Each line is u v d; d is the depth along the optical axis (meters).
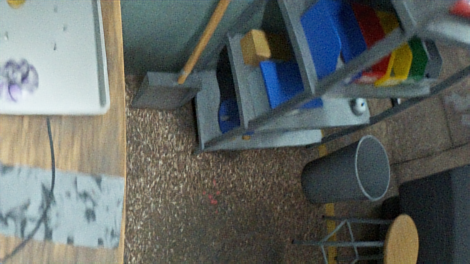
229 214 1.327
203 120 1.441
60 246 0.554
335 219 1.145
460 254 0.428
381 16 0.725
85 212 0.585
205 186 1.408
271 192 1.363
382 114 0.941
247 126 1.042
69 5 0.828
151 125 1.575
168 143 1.526
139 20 1.244
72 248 0.552
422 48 0.650
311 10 0.770
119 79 0.730
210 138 1.395
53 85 0.719
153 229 1.318
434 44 0.658
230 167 1.448
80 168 0.632
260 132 1.398
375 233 1.133
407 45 0.645
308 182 1.303
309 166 1.358
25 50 0.762
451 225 0.549
